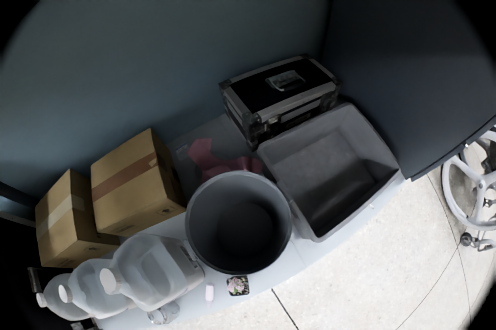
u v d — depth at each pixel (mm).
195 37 418
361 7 301
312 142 622
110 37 278
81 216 400
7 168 245
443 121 264
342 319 490
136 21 285
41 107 262
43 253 311
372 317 464
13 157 253
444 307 349
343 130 614
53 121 325
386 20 264
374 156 513
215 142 662
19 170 300
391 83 385
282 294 569
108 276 222
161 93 528
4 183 235
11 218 263
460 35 102
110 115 471
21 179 325
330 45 524
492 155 263
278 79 526
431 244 533
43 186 440
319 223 527
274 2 398
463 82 158
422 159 385
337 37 469
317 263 603
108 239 483
